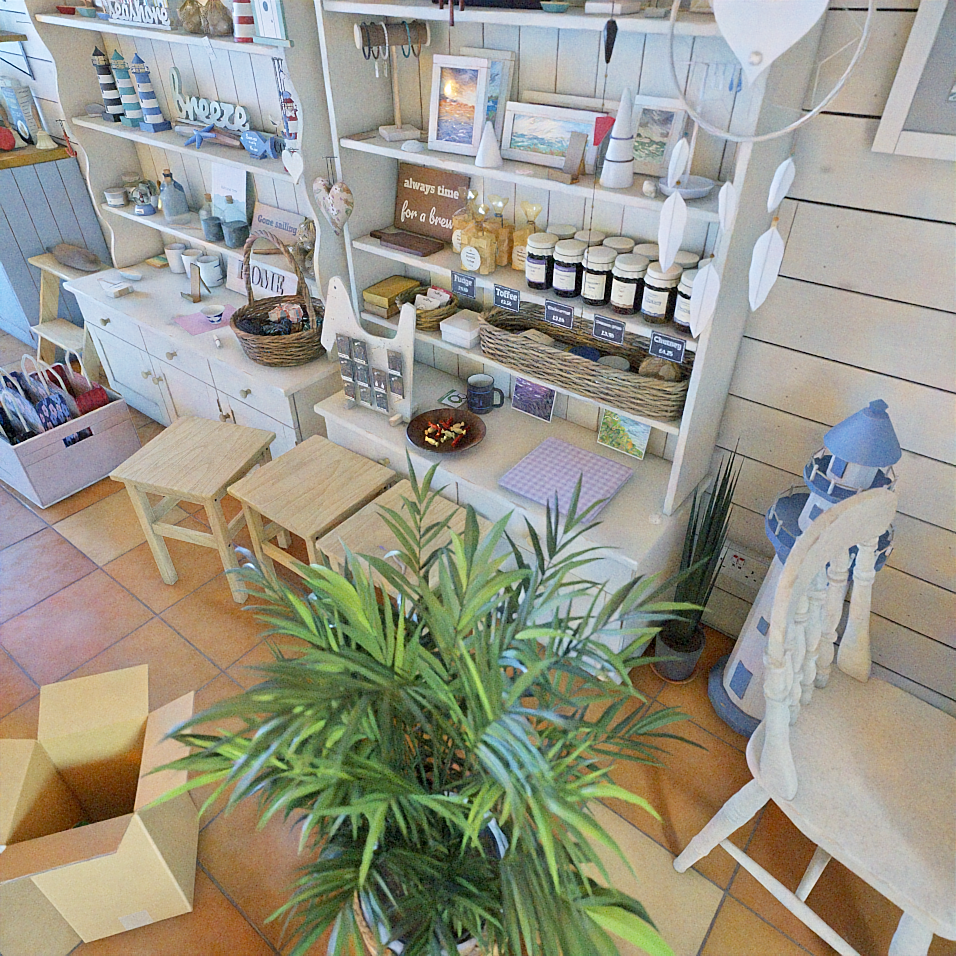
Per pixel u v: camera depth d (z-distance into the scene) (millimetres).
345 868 886
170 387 2661
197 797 1669
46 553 2337
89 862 1281
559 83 1539
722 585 1962
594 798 1660
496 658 799
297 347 2214
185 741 963
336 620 1074
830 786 1219
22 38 2853
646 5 1360
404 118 1850
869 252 1338
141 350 2643
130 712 1386
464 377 2188
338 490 1878
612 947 811
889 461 1321
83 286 2717
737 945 1425
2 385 2555
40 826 1315
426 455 1869
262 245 2354
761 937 1437
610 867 1538
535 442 1916
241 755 941
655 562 1718
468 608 1016
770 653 1020
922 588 1599
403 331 1818
